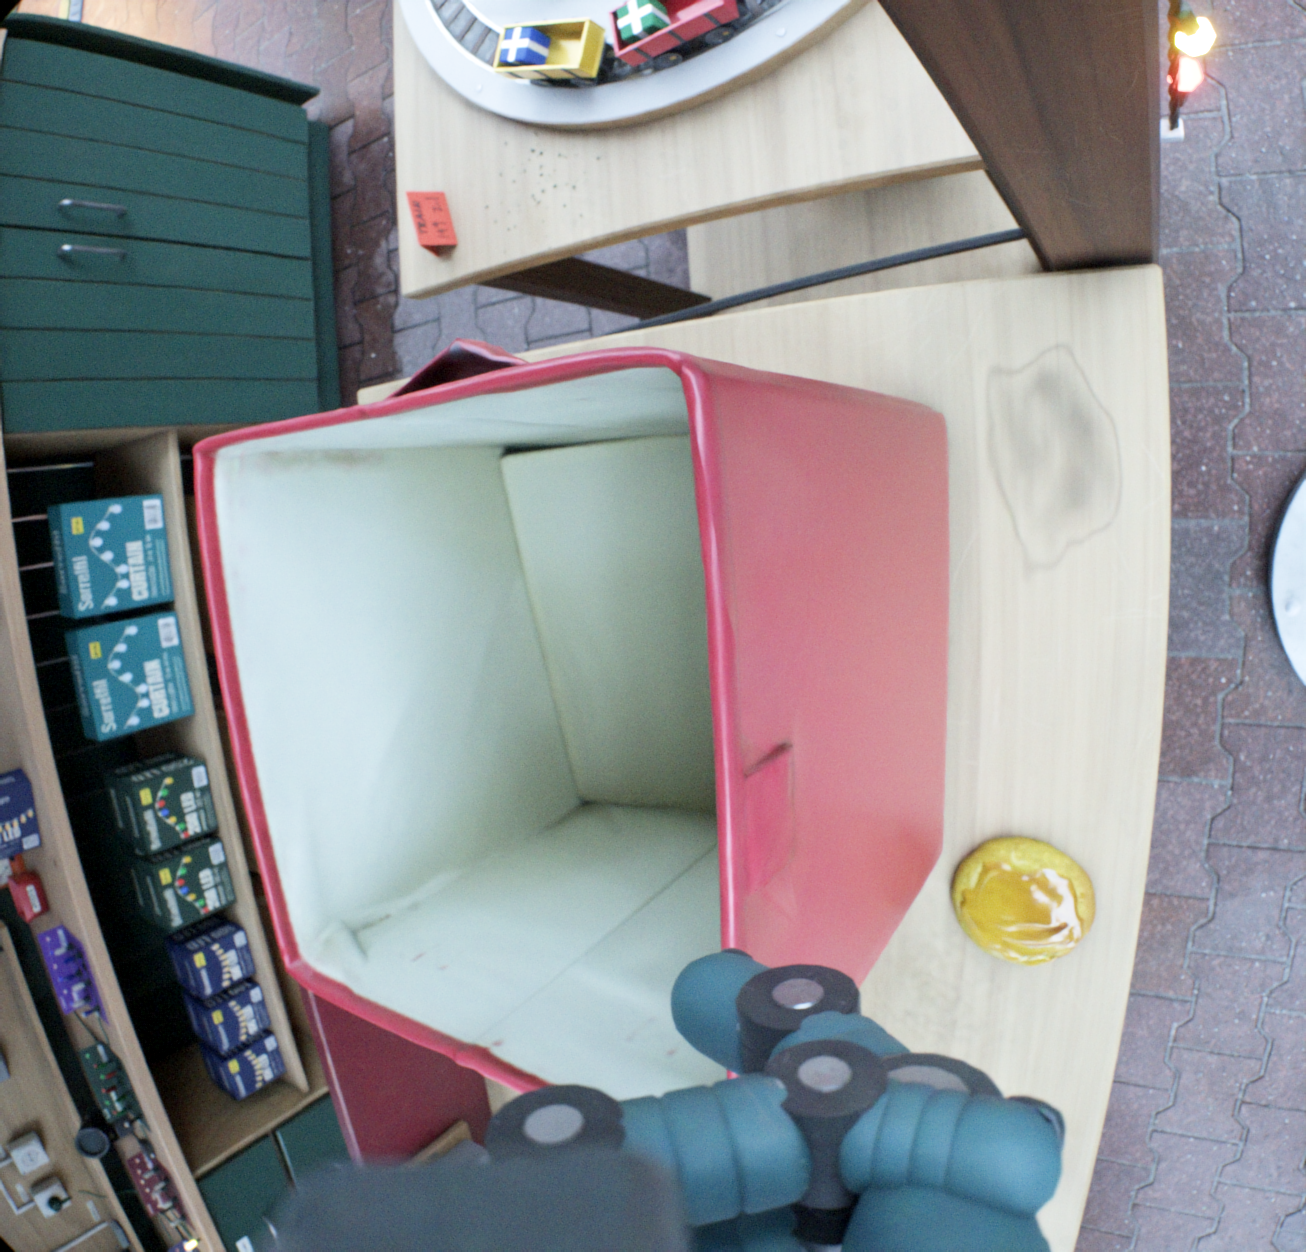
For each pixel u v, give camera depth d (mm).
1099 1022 456
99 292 1386
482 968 394
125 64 1340
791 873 273
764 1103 92
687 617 512
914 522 383
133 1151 1715
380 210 1809
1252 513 1041
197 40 2134
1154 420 386
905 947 518
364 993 376
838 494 293
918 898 507
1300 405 978
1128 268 378
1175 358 1056
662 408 332
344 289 1920
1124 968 443
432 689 479
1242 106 925
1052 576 430
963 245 455
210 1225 1575
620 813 573
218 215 1588
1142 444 392
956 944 498
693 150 591
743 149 571
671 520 491
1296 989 1099
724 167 581
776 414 248
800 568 264
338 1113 650
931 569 416
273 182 1693
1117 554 409
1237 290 990
